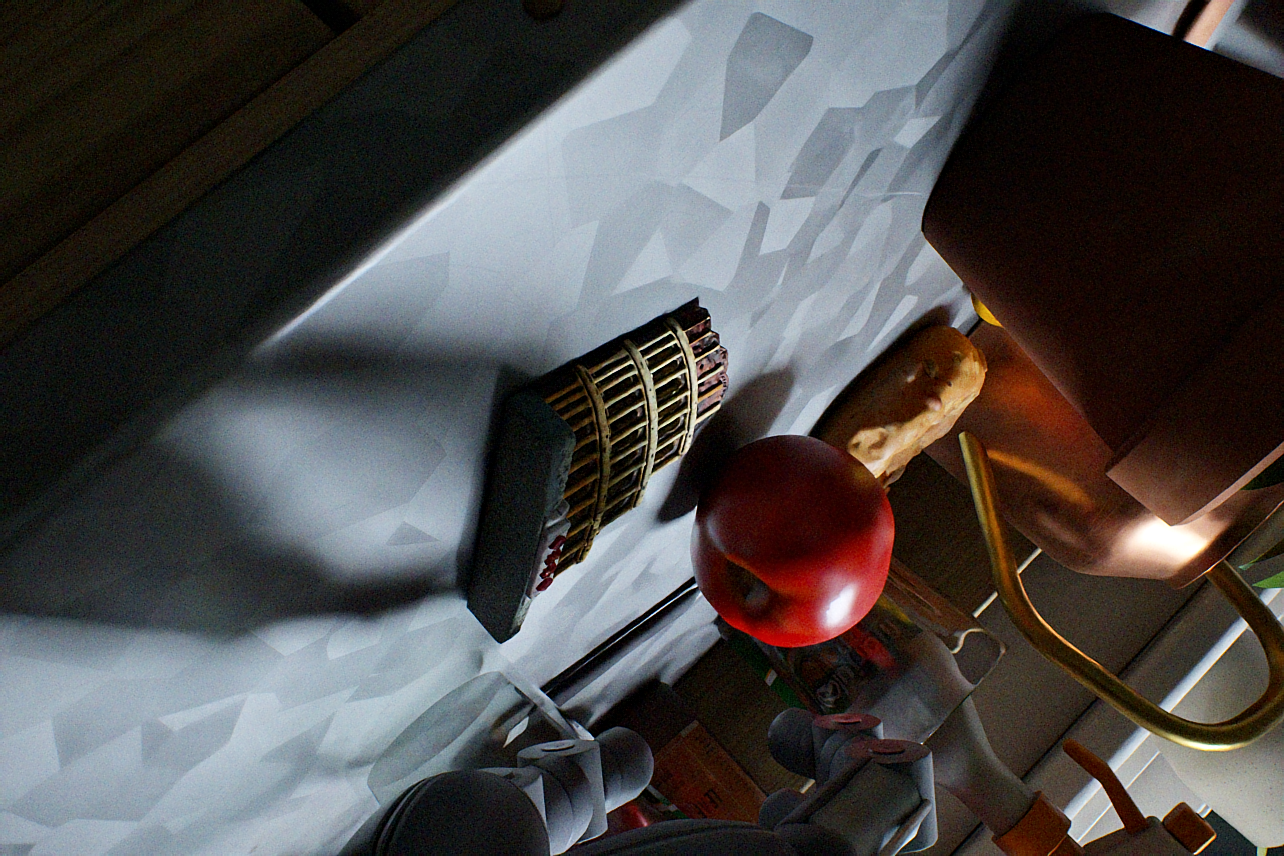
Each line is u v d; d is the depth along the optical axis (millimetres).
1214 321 226
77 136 171
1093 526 446
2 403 125
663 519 316
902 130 229
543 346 179
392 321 142
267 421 138
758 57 162
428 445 175
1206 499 239
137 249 132
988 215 262
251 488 146
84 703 155
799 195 213
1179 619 595
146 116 171
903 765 192
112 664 153
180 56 175
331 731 239
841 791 178
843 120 202
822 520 278
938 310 384
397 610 216
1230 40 319
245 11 177
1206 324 227
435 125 134
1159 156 235
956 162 265
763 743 560
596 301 182
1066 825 463
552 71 136
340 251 129
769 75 169
